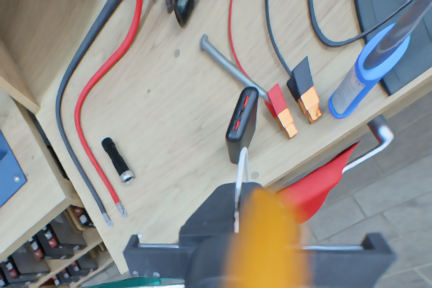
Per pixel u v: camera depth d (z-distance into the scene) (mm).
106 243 538
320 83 384
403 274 1042
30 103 545
